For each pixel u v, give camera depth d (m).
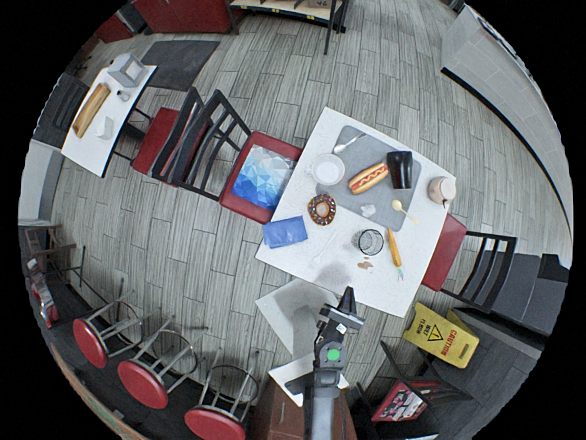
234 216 1.538
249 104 1.554
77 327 0.777
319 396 0.450
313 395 0.456
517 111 1.243
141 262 1.531
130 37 1.544
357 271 0.784
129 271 1.529
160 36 1.572
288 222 0.764
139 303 1.525
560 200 1.491
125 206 1.539
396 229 0.784
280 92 1.554
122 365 0.781
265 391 1.458
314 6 1.130
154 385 0.778
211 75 1.558
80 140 0.794
